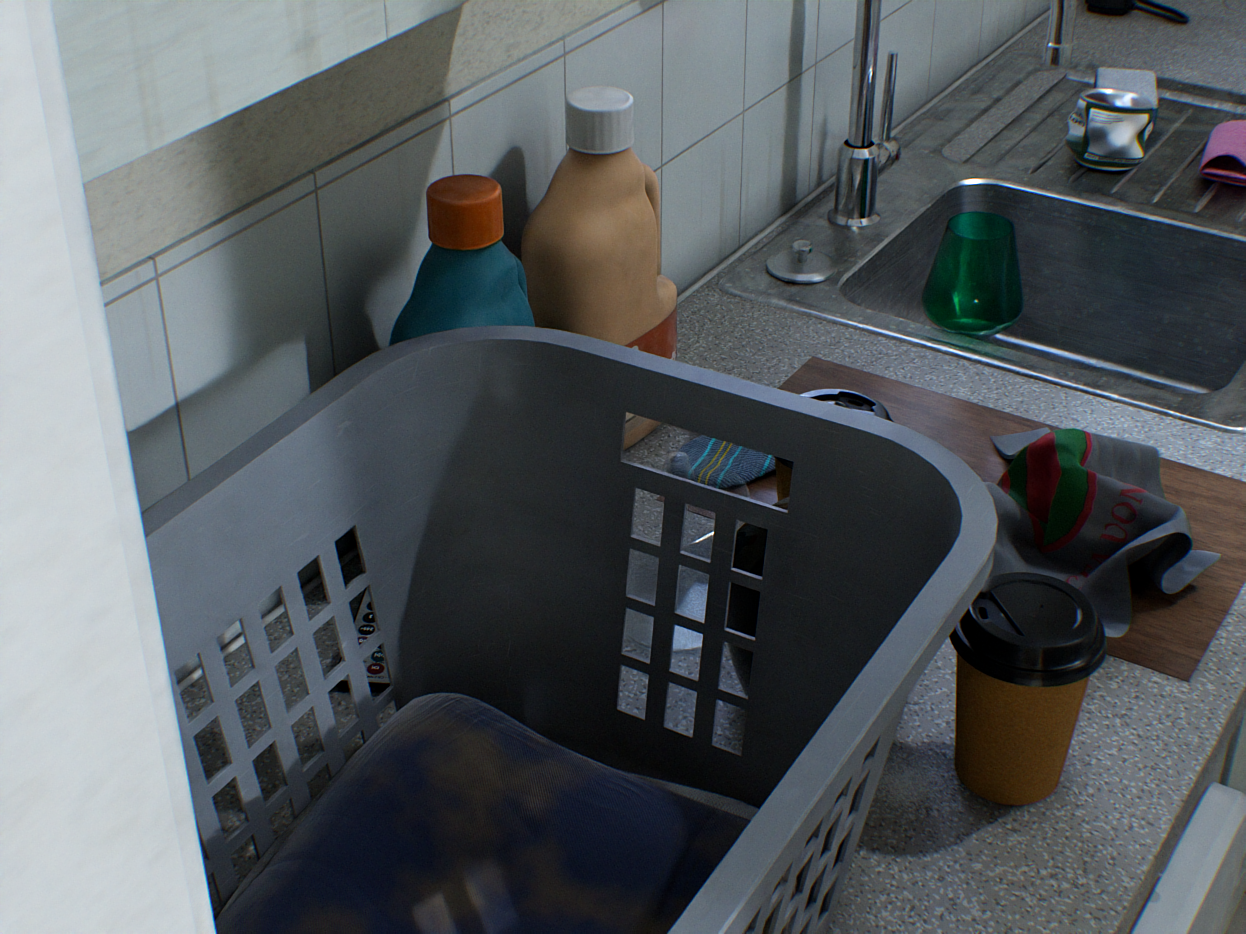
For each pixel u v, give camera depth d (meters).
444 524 1.122
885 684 0.821
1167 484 1.446
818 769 0.775
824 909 1.017
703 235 1.735
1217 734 1.197
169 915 0.204
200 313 1.162
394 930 0.953
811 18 1.800
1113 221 1.882
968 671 1.104
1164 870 1.310
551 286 1.384
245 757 1.009
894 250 1.834
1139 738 1.194
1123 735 1.197
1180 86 2.159
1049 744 1.113
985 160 1.993
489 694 1.174
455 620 1.147
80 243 0.171
